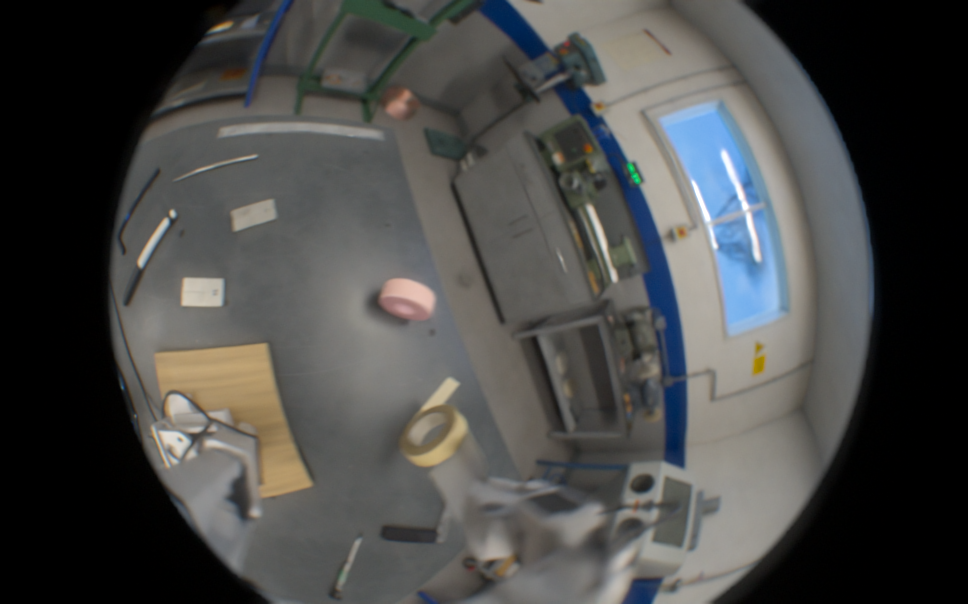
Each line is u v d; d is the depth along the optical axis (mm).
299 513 116
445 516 247
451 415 258
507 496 118
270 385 155
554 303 1538
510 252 1646
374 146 345
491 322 1801
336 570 90
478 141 2154
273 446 131
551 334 1963
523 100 1534
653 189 1398
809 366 550
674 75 931
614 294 1772
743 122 712
